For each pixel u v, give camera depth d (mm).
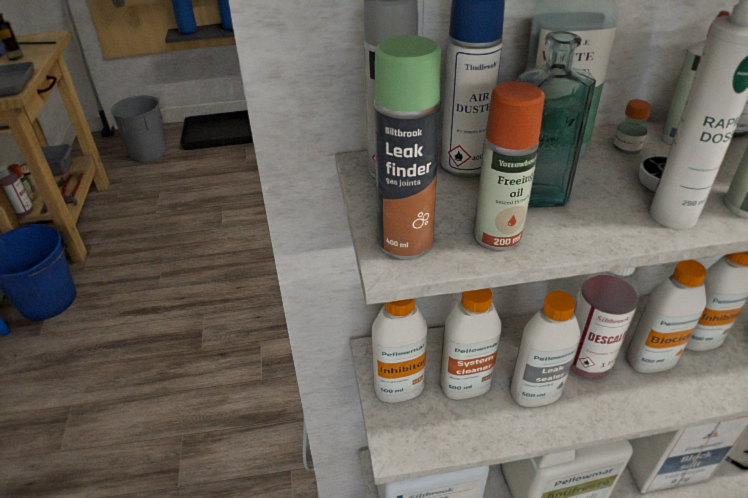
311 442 1200
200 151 3032
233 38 3023
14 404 1854
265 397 1855
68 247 2323
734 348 938
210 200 2692
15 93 1889
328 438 1200
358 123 739
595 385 896
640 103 697
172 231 2525
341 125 737
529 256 584
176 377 1925
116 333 2081
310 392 1088
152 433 1764
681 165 569
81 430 1776
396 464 808
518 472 1064
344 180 698
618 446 991
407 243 571
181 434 1759
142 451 1717
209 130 3193
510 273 568
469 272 569
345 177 703
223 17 2835
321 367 1045
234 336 2056
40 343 2053
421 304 977
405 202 538
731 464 1162
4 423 1799
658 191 610
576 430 837
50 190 2144
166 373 1939
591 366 879
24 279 1974
